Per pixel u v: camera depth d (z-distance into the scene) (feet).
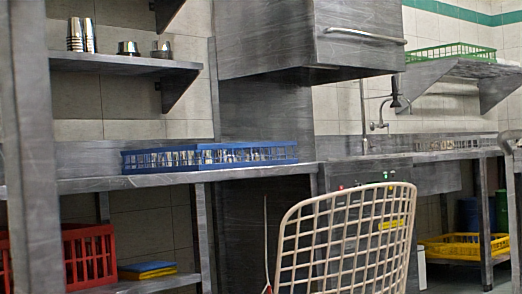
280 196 9.691
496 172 18.292
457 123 16.694
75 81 8.768
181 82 9.489
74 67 8.347
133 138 9.420
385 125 13.604
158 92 9.776
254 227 10.066
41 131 2.281
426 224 15.389
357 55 9.826
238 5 10.019
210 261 10.417
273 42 9.616
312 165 9.062
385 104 14.279
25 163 2.235
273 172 8.475
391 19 10.554
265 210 9.827
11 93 2.227
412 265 10.780
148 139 9.527
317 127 12.520
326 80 11.836
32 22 2.271
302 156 11.865
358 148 13.355
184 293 10.008
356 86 13.505
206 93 10.475
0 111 2.284
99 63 8.160
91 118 8.928
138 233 9.427
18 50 2.230
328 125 12.773
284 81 11.574
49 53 7.535
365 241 9.825
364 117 13.124
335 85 12.982
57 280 2.306
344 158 12.352
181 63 8.963
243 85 10.820
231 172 7.926
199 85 10.373
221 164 7.991
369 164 9.945
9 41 2.216
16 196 2.248
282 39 9.503
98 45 9.047
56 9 8.600
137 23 9.539
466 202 15.854
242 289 10.313
